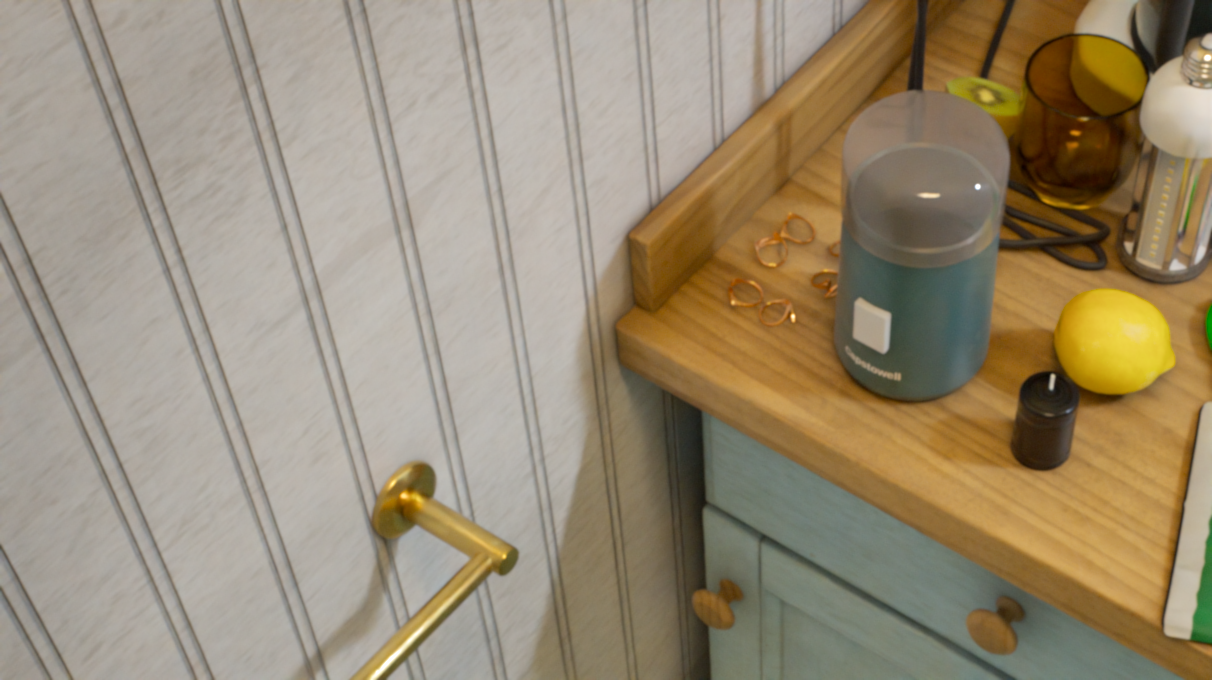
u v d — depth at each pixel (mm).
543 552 1324
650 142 1186
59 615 947
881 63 1359
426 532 1186
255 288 949
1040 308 1268
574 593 1395
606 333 1252
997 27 1406
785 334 1250
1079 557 1160
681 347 1241
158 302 899
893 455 1198
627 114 1150
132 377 909
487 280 1110
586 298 1210
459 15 979
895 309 1155
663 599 1532
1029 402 1159
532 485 1267
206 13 841
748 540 1424
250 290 947
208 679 1073
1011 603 1279
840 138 1348
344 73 929
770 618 1491
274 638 1106
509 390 1186
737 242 1292
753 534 1420
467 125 1026
